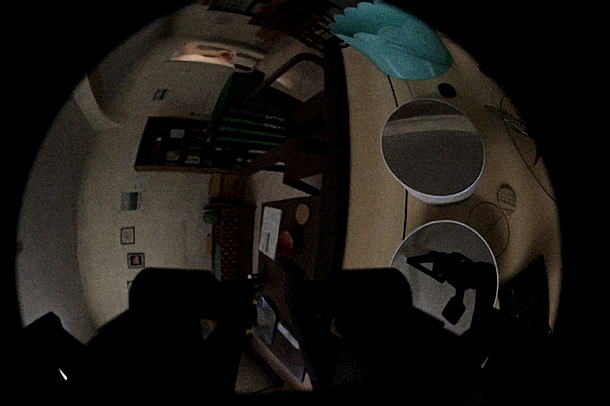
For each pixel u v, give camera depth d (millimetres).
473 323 91
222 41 1258
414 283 153
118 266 1698
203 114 1911
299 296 76
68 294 830
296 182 883
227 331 69
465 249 104
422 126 114
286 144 430
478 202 104
